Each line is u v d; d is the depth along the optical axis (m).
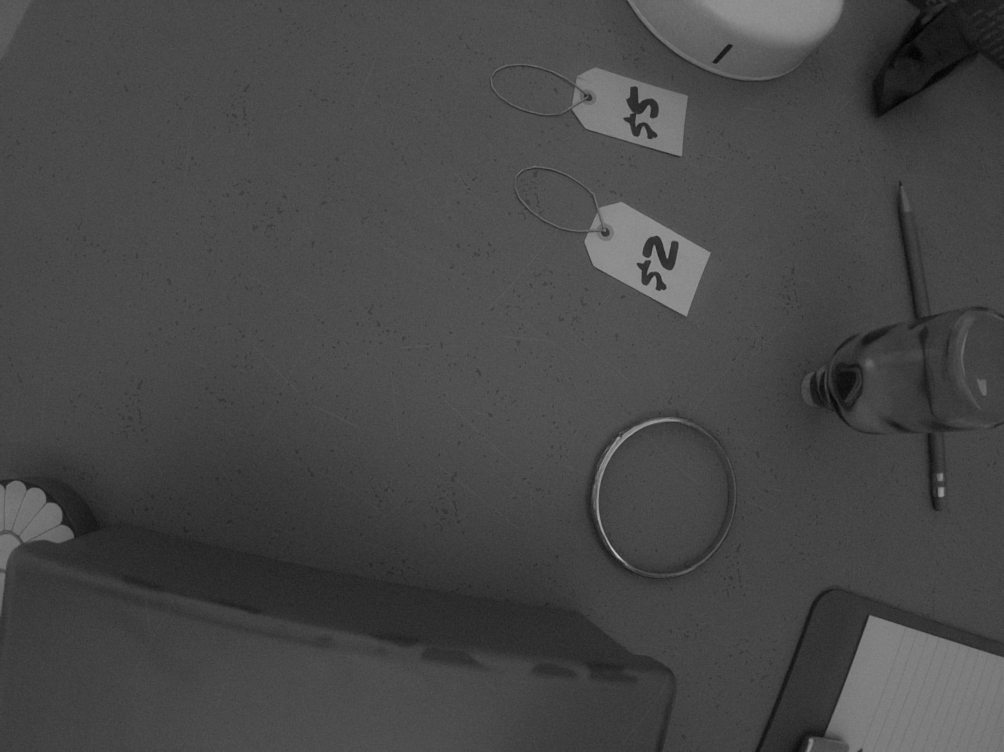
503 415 0.252
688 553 0.262
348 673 0.156
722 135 0.282
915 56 0.272
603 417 0.260
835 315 0.285
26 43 0.226
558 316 0.260
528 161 0.263
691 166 0.277
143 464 0.225
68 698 0.140
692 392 0.268
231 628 0.151
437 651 0.162
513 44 0.267
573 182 0.266
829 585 0.274
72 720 0.140
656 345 0.267
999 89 0.329
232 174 0.240
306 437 0.238
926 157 0.308
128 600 0.147
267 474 0.234
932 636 0.279
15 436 0.215
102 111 0.231
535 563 0.250
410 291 0.250
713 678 0.260
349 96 0.251
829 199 0.291
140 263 0.231
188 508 0.227
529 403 0.255
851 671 0.268
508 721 0.162
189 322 0.233
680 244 0.272
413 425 0.246
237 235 0.239
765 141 0.286
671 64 0.281
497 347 0.254
